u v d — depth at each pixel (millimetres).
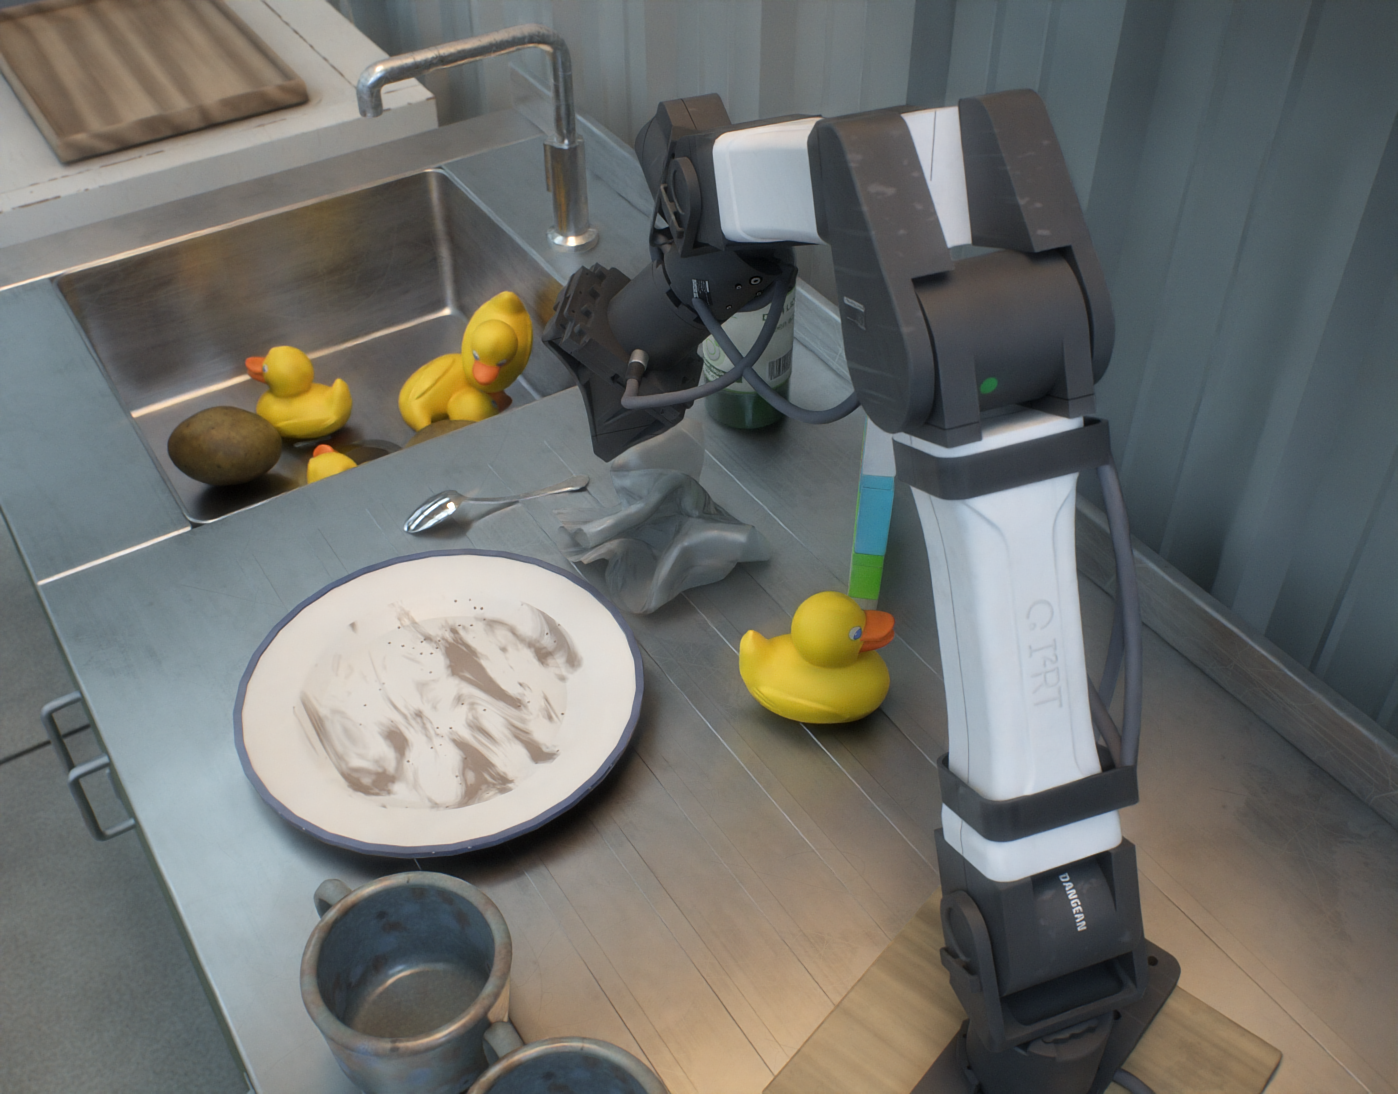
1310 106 828
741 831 849
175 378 1427
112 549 1032
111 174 1567
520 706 916
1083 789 623
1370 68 787
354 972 752
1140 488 1066
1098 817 631
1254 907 809
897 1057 733
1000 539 589
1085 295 576
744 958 787
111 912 1855
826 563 1017
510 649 953
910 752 892
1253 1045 737
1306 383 868
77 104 1681
